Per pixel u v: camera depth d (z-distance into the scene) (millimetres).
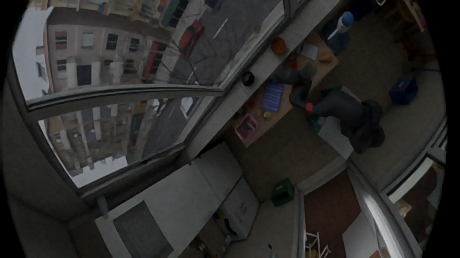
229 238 1631
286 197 1729
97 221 560
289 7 594
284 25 740
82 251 488
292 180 1856
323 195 1591
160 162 1407
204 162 1713
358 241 959
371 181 682
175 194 1189
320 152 1545
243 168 2315
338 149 840
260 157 2092
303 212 1392
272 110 1090
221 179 1762
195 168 1553
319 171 1586
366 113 306
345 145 798
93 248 591
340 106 376
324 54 751
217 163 1881
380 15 547
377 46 740
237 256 1353
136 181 1272
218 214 1665
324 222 1614
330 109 427
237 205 1791
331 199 1516
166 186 1166
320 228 1665
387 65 704
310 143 1611
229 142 2363
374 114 280
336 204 1470
